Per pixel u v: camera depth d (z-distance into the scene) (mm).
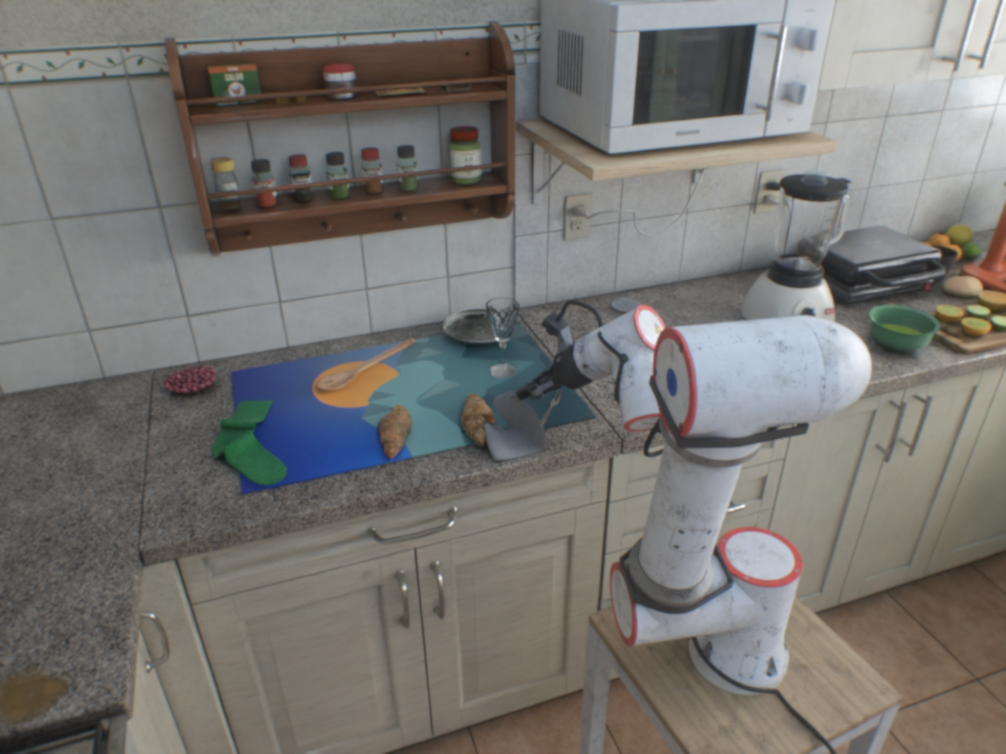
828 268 1997
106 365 1691
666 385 814
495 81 1555
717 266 2131
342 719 1665
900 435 1844
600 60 1391
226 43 1462
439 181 1700
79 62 1397
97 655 1056
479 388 1637
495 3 1597
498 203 1754
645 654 1184
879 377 1669
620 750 1879
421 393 1622
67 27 1369
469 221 1816
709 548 947
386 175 1576
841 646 1194
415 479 1380
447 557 1528
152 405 1597
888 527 2045
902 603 2270
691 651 1174
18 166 1446
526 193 1823
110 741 959
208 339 1741
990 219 2410
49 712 980
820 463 1805
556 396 1601
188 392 1620
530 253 1907
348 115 1604
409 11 1548
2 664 1044
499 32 1556
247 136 1557
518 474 1431
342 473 1397
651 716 1130
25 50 1361
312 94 1449
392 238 1772
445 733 1920
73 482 1381
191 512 1308
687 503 880
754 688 1104
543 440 1436
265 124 1558
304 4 1478
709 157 1465
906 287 1992
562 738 1907
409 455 1435
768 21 1403
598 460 1538
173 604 1310
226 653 1455
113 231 1560
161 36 1425
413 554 1493
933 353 1757
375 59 1550
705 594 1008
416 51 1569
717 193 2009
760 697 1117
